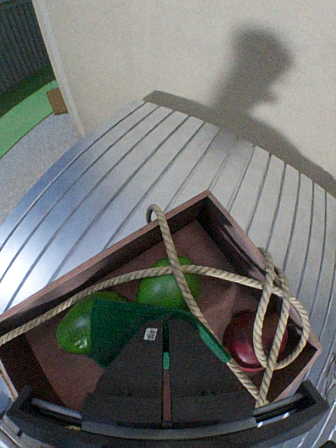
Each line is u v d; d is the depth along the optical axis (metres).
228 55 0.419
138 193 0.371
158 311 0.155
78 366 0.180
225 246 0.231
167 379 0.179
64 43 0.570
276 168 0.422
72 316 0.157
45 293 0.157
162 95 0.704
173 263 0.159
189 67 0.529
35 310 0.178
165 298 0.163
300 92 0.388
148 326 0.119
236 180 0.395
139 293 0.180
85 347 0.146
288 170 0.423
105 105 0.910
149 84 0.676
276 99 0.466
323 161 0.528
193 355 0.088
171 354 0.090
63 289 0.178
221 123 0.690
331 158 0.492
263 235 0.340
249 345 0.145
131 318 0.153
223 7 0.270
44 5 0.352
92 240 0.327
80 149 0.426
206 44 0.416
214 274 0.173
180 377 0.072
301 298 0.286
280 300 0.171
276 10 0.207
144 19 0.394
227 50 0.404
